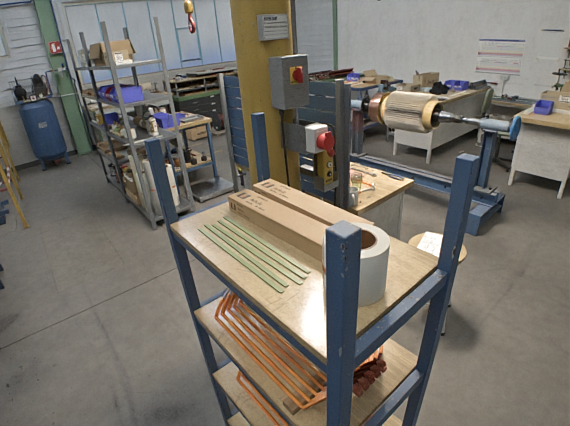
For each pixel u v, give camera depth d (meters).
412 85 5.329
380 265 0.627
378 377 0.846
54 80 5.826
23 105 5.207
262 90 1.505
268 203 0.987
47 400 1.787
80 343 2.183
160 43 2.961
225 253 0.862
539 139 3.468
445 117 3.096
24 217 4.045
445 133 4.728
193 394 1.822
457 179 0.648
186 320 2.344
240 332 1.038
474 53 5.298
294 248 0.861
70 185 4.940
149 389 1.858
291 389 0.891
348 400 0.596
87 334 2.256
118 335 2.241
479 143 5.325
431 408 1.643
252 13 1.360
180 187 4.528
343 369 0.535
